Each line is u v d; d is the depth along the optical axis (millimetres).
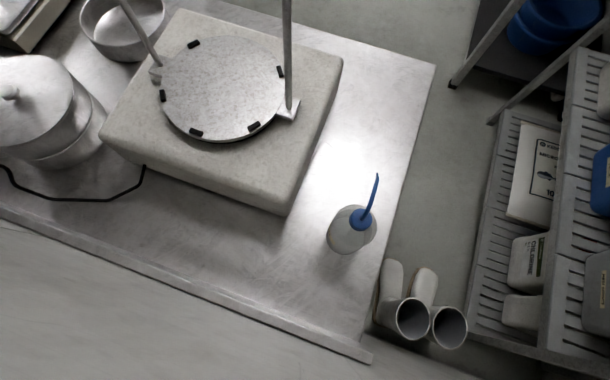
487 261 1319
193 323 304
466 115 1727
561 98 1663
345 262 603
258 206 591
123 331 205
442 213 1548
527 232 1361
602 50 1669
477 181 1604
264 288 586
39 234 515
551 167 1350
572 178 989
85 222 621
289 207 562
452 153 1653
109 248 516
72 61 742
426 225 1528
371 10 1958
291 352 346
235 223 624
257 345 316
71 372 130
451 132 1692
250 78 555
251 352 278
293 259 603
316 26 1911
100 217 624
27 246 370
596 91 1095
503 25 1354
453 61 1842
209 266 597
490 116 1727
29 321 164
